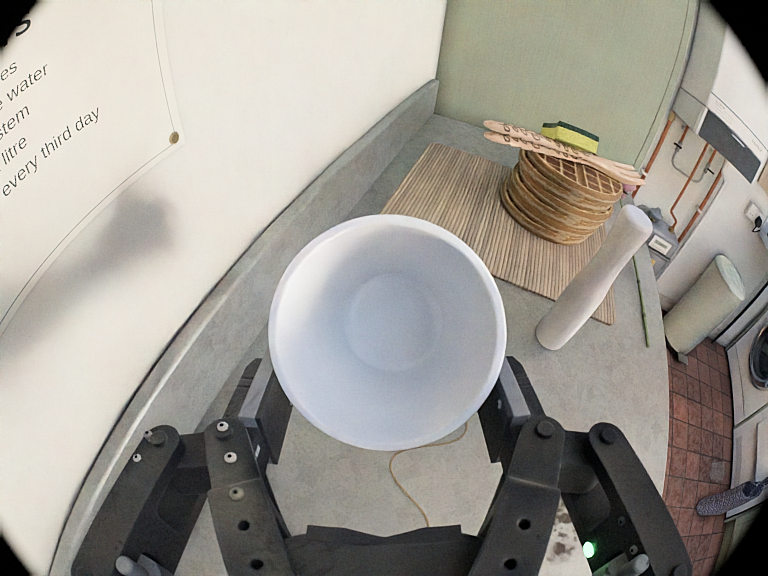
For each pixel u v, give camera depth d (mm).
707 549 582
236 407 90
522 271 432
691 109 674
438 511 256
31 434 110
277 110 264
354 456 286
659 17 301
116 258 167
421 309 149
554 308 337
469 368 106
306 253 97
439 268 116
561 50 509
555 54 523
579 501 69
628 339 379
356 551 51
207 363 275
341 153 424
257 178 283
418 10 432
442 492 268
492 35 557
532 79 596
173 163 185
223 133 217
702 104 592
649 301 426
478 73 644
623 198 599
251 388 92
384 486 270
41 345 120
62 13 51
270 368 101
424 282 143
